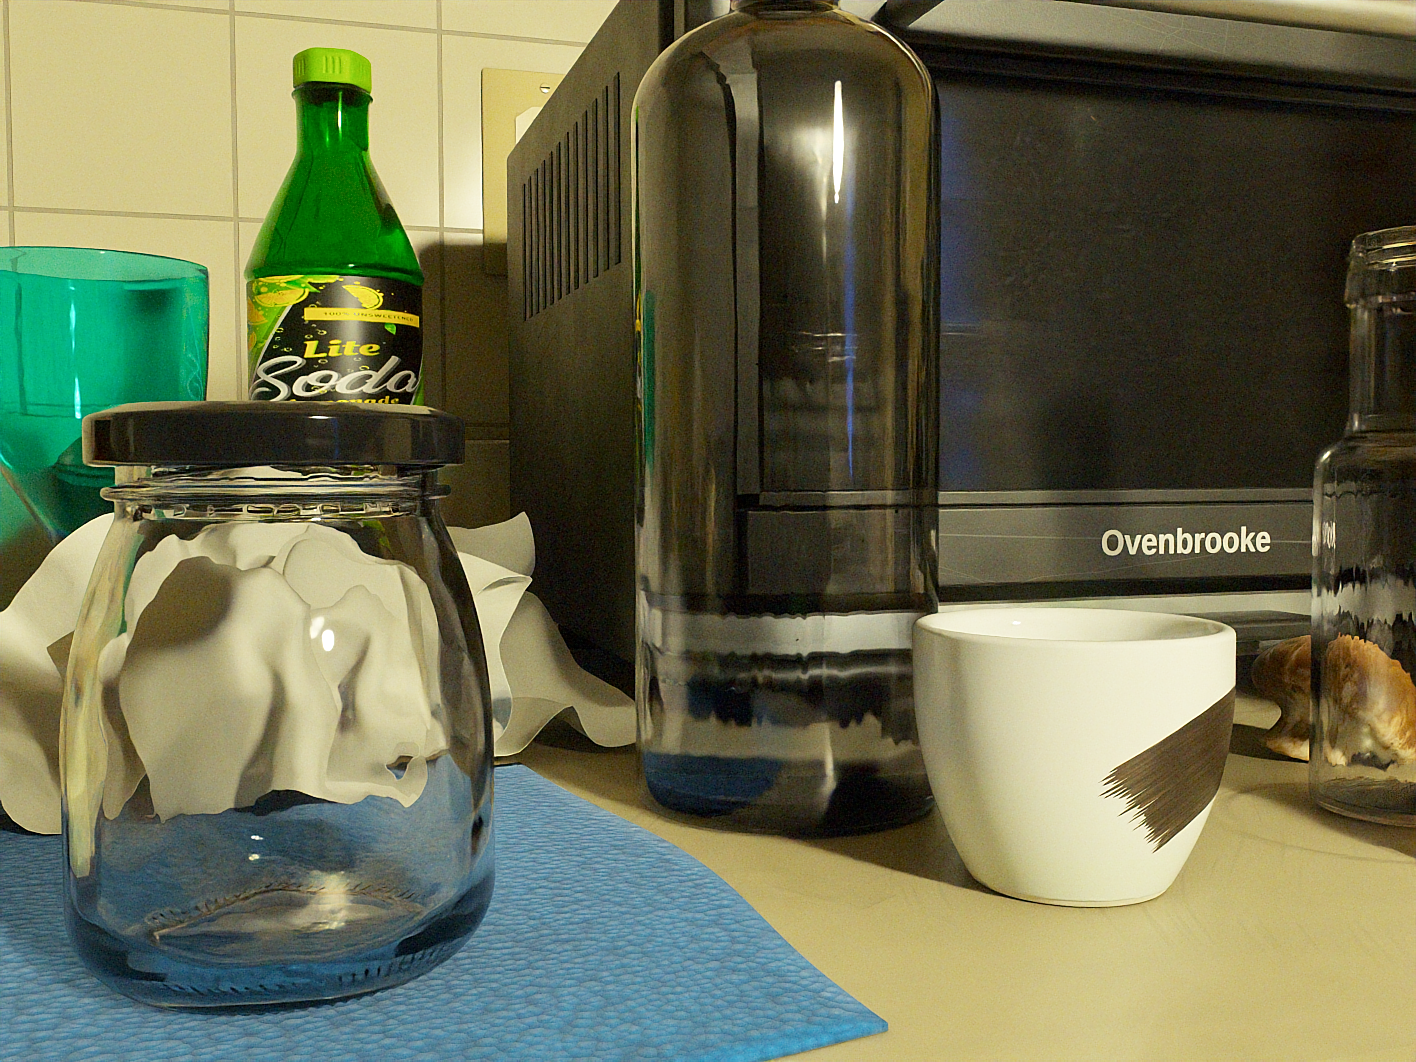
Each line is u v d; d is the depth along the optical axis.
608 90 0.448
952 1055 0.193
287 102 0.727
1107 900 0.255
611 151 0.445
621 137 0.432
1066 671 0.243
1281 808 0.332
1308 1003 0.211
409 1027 0.200
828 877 0.277
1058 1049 0.194
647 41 0.400
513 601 0.369
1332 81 0.438
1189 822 0.253
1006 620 0.299
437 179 0.751
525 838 0.302
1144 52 0.417
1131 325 0.454
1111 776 0.244
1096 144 0.505
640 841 0.299
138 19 0.703
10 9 0.686
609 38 0.445
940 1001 0.212
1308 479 0.590
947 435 0.712
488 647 0.359
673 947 0.232
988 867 0.262
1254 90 0.434
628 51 0.421
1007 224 0.717
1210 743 0.251
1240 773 0.370
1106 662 0.242
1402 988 0.217
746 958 0.227
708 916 0.248
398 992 0.214
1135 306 0.706
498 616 0.366
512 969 0.224
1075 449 0.735
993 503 0.413
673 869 0.278
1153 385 0.687
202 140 0.715
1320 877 0.276
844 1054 0.193
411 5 0.743
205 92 0.714
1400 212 0.539
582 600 0.500
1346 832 0.310
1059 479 0.733
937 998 0.213
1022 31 0.404
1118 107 0.518
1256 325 0.619
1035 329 0.443
